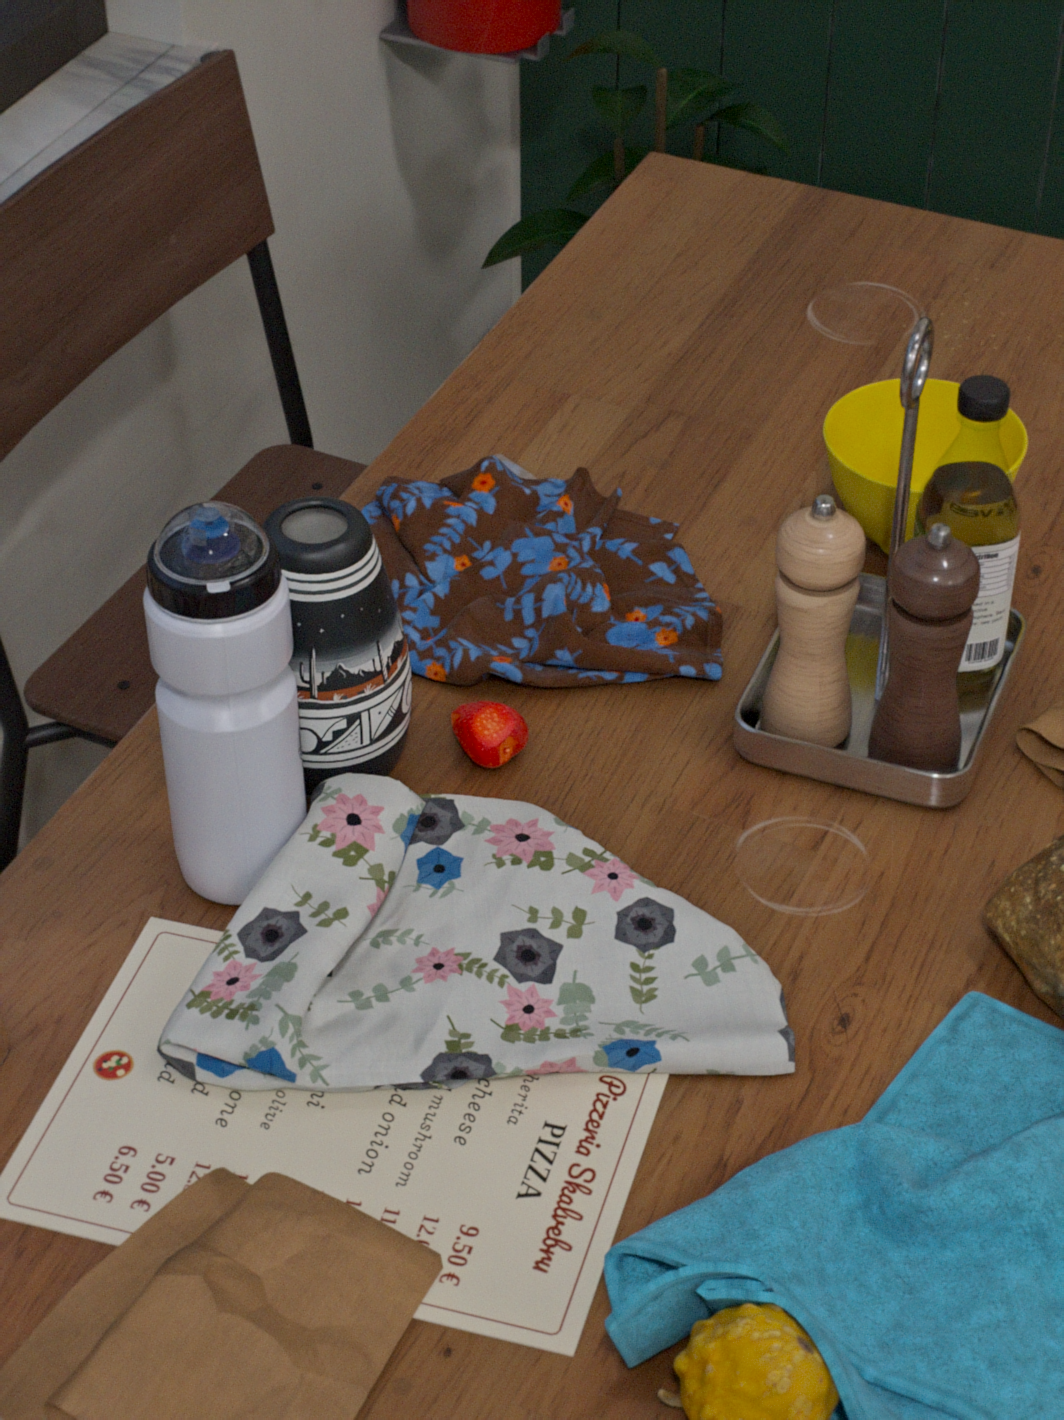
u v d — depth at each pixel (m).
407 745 1.517
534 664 1.568
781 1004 1.352
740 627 1.601
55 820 1.468
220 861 1.386
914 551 1.405
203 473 2.450
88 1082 1.315
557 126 2.872
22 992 1.365
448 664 1.550
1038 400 1.796
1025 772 1.497
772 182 2.034
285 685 1.349
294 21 2.378
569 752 1.512
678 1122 1.295
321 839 1.381
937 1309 1.190
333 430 2.692
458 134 2.785
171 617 1.294
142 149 2.034
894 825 1.463
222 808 1.360
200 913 1.410
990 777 1.494
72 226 1.979
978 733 1.517
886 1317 1.189
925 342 1.405
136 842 1.453
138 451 2.323
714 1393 1.113
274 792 1.365
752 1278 1.136
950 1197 1.200
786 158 2.774
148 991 1.364
